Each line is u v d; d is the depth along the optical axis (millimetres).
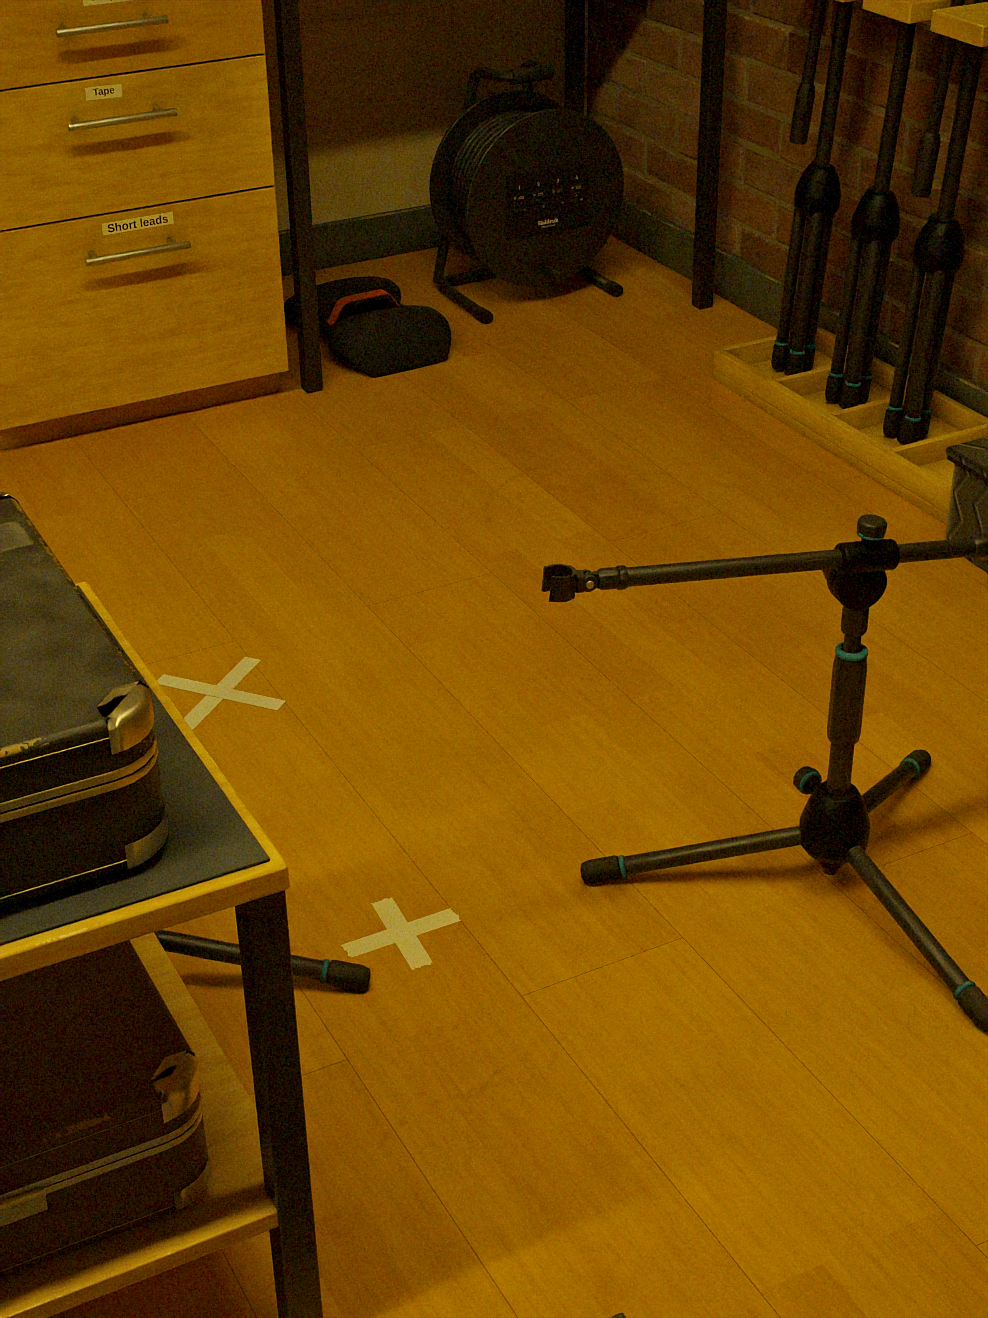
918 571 2727
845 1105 1832
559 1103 1840
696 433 3135
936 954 1957
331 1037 1923
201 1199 1521
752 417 3185
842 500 2921
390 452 3090
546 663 2529
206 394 3245
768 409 3192
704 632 2591
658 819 2229
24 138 2860
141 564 2779
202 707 2449
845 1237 1694
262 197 3080
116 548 2823
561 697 2457
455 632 2601
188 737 1486
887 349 3234
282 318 3195
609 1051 1900
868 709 2423
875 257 3014
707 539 2819
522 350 3448
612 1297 1642
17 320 2984
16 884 1289
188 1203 1503
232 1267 1676
